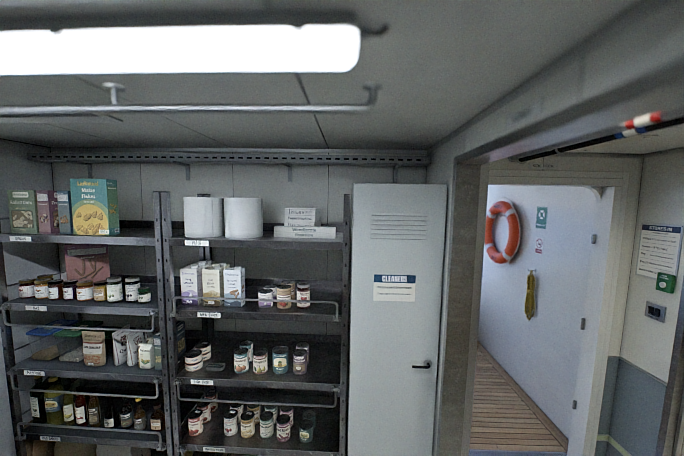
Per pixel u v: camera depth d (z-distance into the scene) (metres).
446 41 0.573
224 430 1.584
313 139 1.509
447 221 1.363
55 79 0.778
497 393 2.805
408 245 1.377
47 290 1.528
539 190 2.688
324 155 1.622
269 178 1.808
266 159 1.636
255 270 1.871
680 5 0.391
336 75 0.740
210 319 1.871
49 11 0.491
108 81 0.791
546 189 2.590
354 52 0.530
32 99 0.938
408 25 0.524
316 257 1.847
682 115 0.829
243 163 1.746
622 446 1.792
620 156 1.714
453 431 1.378
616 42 0.492
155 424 1.582
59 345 1.713
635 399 1.722
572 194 2.279
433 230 1.366
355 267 1.397
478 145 1.042
